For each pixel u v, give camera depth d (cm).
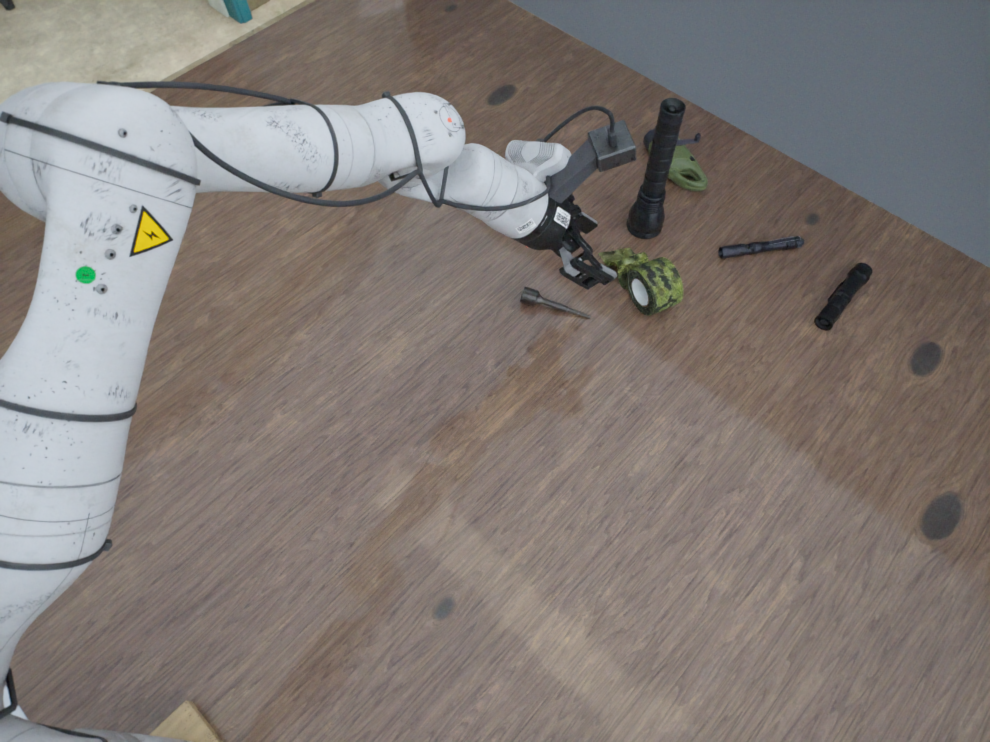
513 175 75.1
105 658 78.7
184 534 85.9
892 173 107.5
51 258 39.4
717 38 113.6
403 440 92.2
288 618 80.9
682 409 94.4
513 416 93.9
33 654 79.0
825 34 101.0
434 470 90.0
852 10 96.3
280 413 94.2
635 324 101.4
